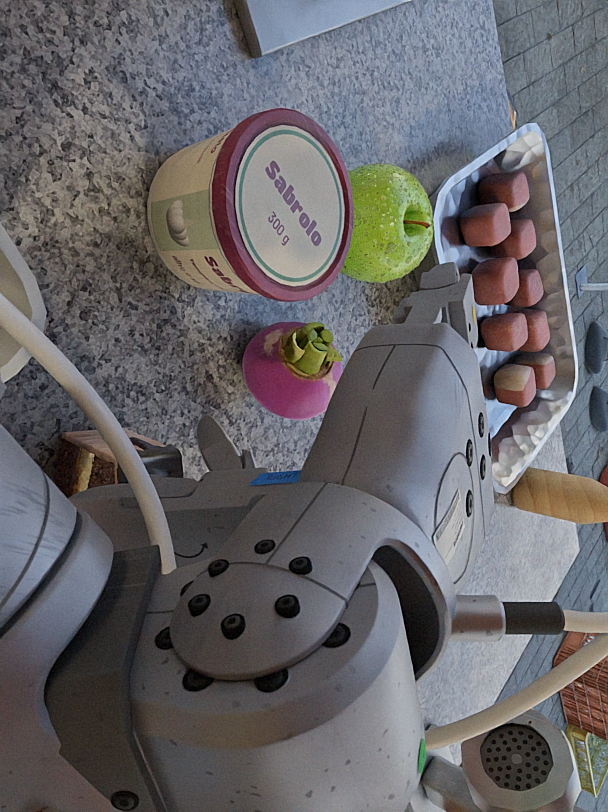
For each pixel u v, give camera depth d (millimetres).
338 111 458
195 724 112
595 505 665
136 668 125
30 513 120
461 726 171
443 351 193
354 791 118
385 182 409
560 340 694
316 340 377
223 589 129
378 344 203
